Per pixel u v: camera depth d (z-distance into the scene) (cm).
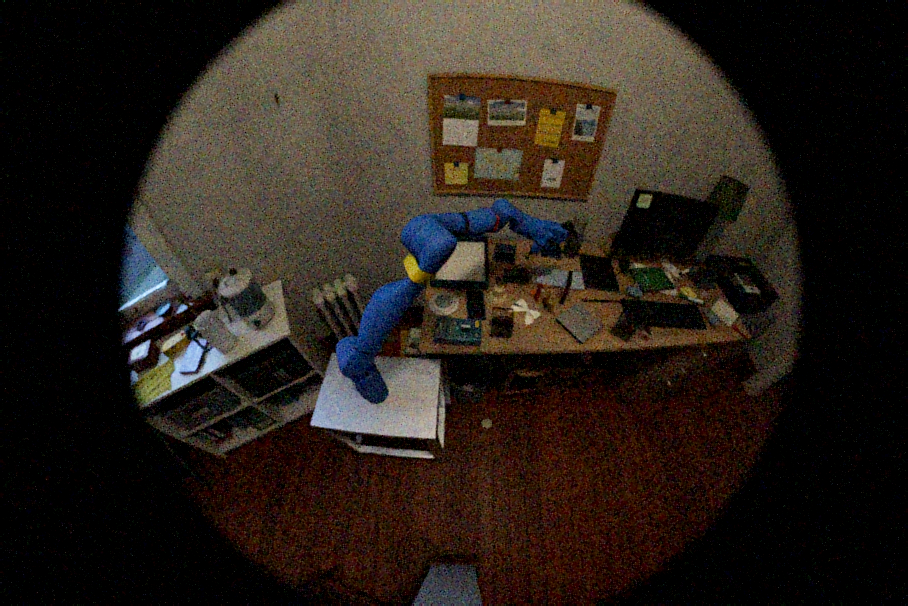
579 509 112.8
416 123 98.1
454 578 68.2
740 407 138.8
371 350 68.2
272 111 76.8
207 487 103.5
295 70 72.0
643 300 107.6
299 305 139.0
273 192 96.2
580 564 93.6
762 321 118.3
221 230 90.8
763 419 129.0
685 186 110.4
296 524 103.5
